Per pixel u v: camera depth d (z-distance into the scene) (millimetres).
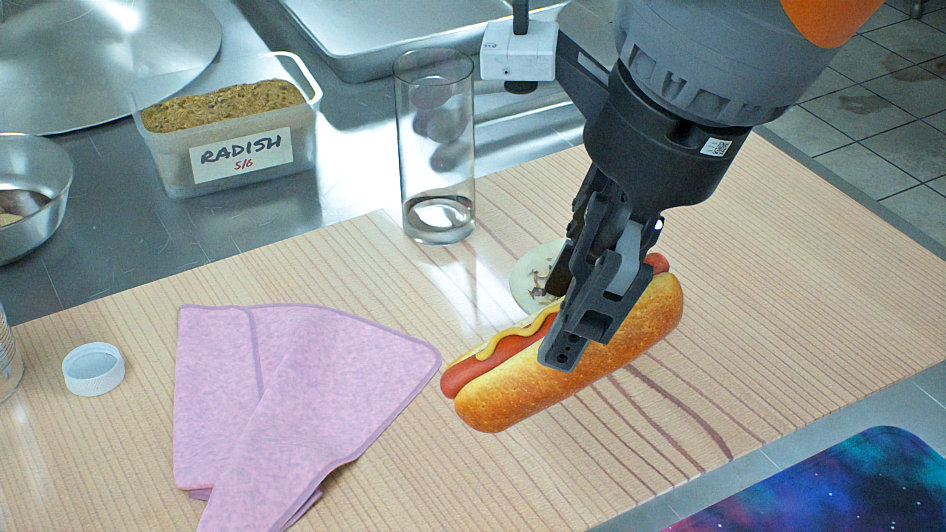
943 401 786
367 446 753
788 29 477
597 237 584
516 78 544
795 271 899
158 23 1180
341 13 1286
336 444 752
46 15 1143
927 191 2438
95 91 1102
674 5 490
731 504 713
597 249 588
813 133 2633
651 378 804
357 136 1075
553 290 679
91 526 705
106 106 1099
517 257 918
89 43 1123
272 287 891
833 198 978
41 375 814
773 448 753
